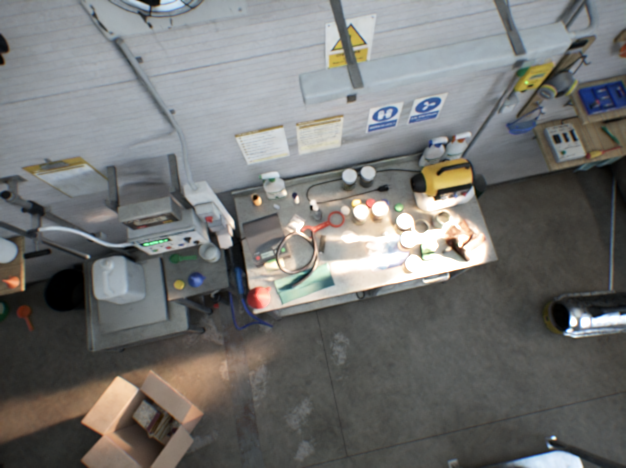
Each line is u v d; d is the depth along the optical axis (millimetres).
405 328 2992
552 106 2210
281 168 2203
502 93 1965
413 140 2230
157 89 1430
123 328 2579
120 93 1411
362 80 1019
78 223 2307
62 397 2899
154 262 2693
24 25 1099
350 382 2896
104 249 2775
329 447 2785
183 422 2453
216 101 1559
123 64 1293
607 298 2728
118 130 1599
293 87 1579
